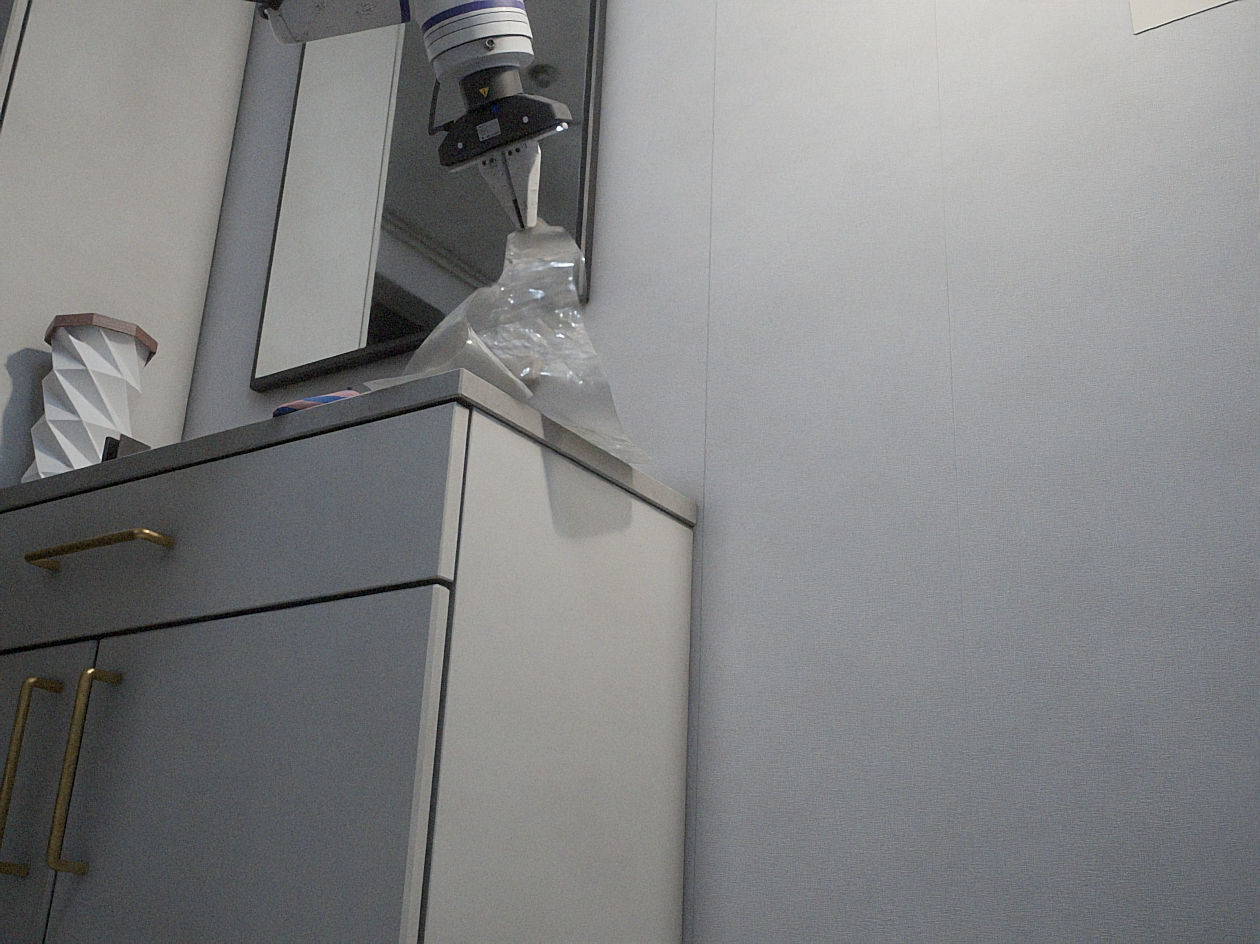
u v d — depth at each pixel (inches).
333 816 41.86
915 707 48.21
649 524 52.99
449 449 44.30
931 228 54.29
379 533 44.76
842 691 49.89
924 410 51.83
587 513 49.75
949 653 48.19
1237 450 45.16
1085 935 42.83
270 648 45.75
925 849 46.39
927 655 48.60
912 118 56.51
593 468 50.32
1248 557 43.89
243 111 83.27
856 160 57.34
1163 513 45.78
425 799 40.66
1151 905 42.10
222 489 49.81
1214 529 44.73
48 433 65.19
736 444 55.92
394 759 41.30
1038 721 45.76
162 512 51.25
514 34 52.77
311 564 46.01
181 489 51.09
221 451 50.42
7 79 70.82
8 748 49.22
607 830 47.47
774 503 54.04
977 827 45.70
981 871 45.17
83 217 73.05
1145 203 49.75
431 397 45.41
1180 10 51.49
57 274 71.14
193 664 47.55
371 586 44.19
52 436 64.99
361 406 47.12
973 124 54.82
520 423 47.14
